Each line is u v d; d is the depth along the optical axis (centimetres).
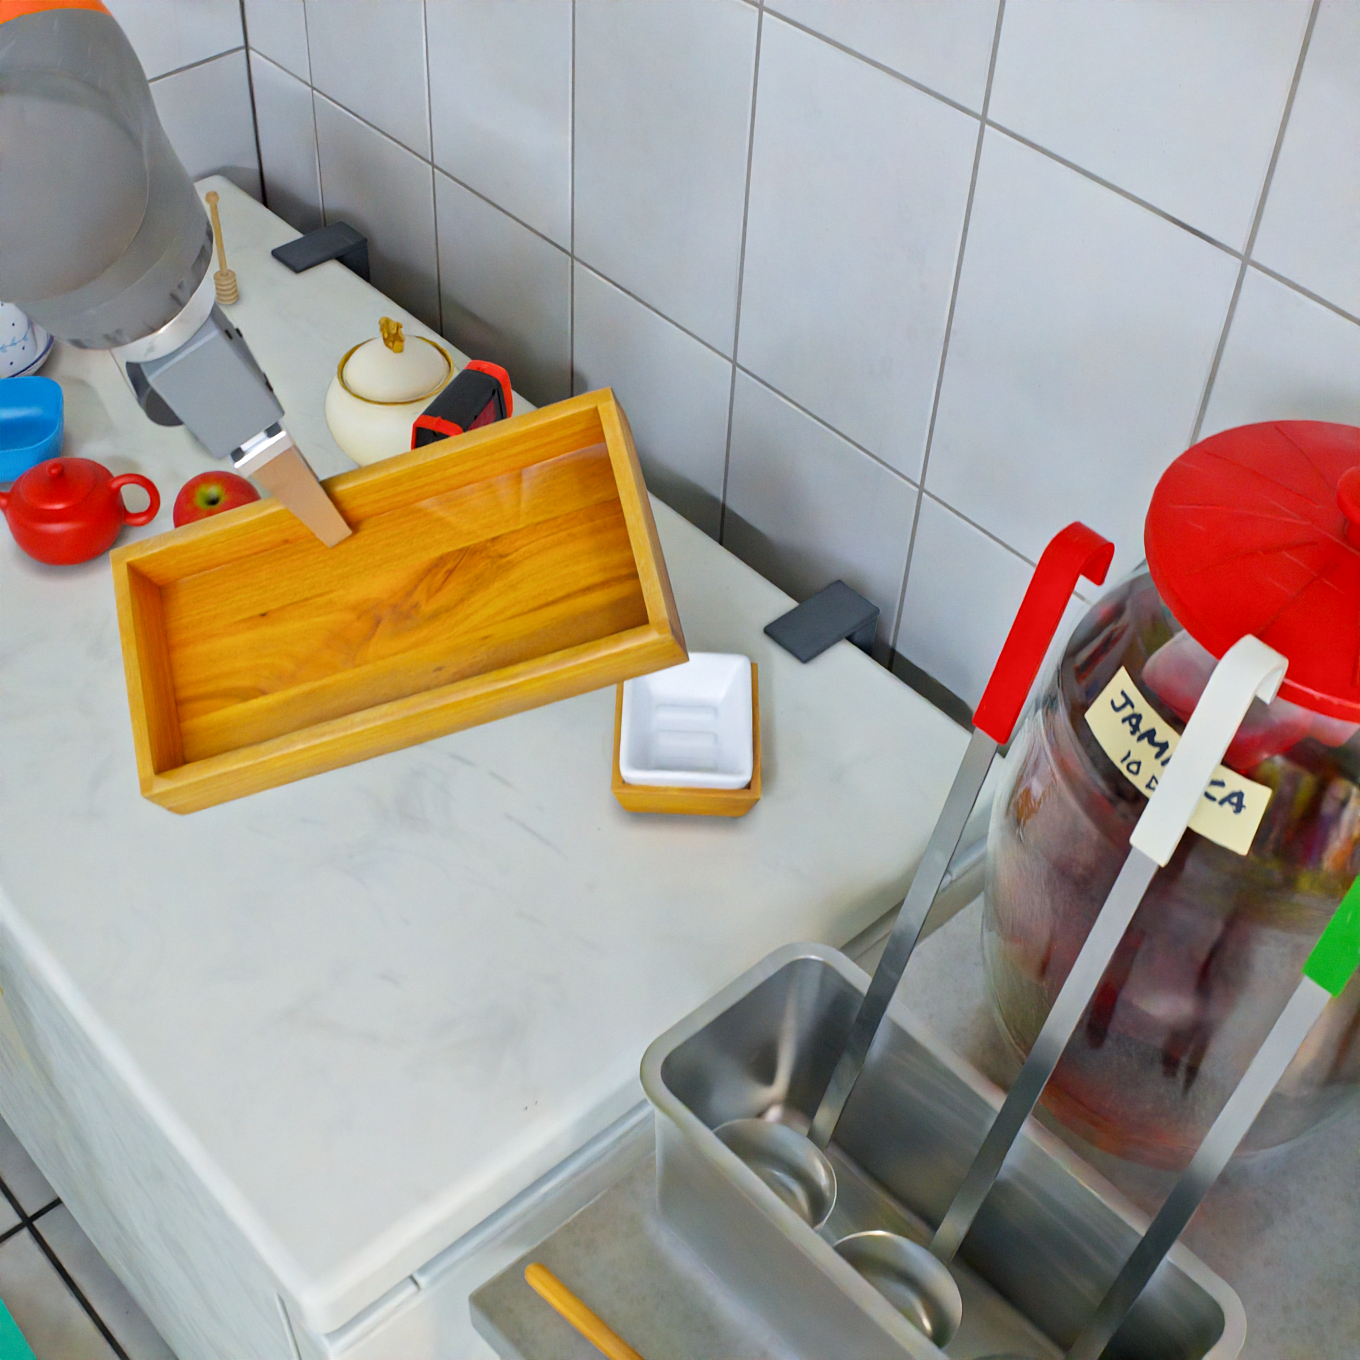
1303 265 97.3
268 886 114.2
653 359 149.4
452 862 116.3
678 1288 98.4
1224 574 79.6
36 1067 141.9
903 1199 101.9
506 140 150.3
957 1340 96.5
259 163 186.6
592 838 118.2
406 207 168.0
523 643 98.8
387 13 154.6
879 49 113.6
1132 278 107.1
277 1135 101.7
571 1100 104.5
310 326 157.0
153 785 96.3
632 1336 96.3
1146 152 101.7
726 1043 96.4
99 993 107.8
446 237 165.1
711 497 152.6
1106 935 81.8
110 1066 105.8
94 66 71.1
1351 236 94.0
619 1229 100.8
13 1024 139.5
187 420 88.1
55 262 72.1
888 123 116.2
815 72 118.9
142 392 88.3
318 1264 96.3
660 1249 100.1
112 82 71.9
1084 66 102.1
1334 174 92.9
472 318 168.5
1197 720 75.4
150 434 145.7
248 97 180.5
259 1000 108.1
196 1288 132.3
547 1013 108.5
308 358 153.7
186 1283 135.7
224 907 112.9
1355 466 84.9
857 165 120.3
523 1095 104.4
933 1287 96.1
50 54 69.6
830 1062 101.0
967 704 139.4
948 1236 94.8
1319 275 96.8
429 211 165.2
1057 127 105.8
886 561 138.6
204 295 85.6
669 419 151.8
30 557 134.8
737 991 94.7
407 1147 101.7
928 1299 96.5
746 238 132.8
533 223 153.2
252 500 131.8
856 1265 97.3
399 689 99.5
